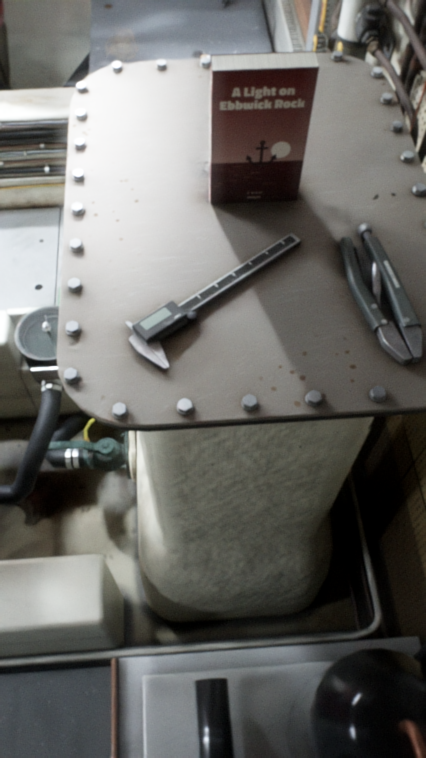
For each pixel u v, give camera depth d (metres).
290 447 0.844
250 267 0.714
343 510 1.696
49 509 1.705
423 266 0.722
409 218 0.762
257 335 0.675
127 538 1.663
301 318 0.686
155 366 0.656
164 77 0.911
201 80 0.906
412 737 0.577
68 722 1.372
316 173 0.804
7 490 1.448
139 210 0.773
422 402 0.631
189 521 1.078
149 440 0.828
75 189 0.794
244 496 0.992
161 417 0.625
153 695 0.916
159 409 0.630
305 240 0.745
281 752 0.877
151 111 0.872
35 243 2.100
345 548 1.527
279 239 0.746
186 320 0.679
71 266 0.728
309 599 1.473
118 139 0.842
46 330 1.464
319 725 0.653
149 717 0.901
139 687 0.953
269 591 1.358
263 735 0.888
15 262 2.058
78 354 0.665
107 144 0.837
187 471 0.890
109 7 2.168
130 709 0.938
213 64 0.632
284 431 0.801
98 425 1.836
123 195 0.787
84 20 2.352
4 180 2.064
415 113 0.914
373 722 0.612
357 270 0.701
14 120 1.889
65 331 0.680
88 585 1.228
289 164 0.730
